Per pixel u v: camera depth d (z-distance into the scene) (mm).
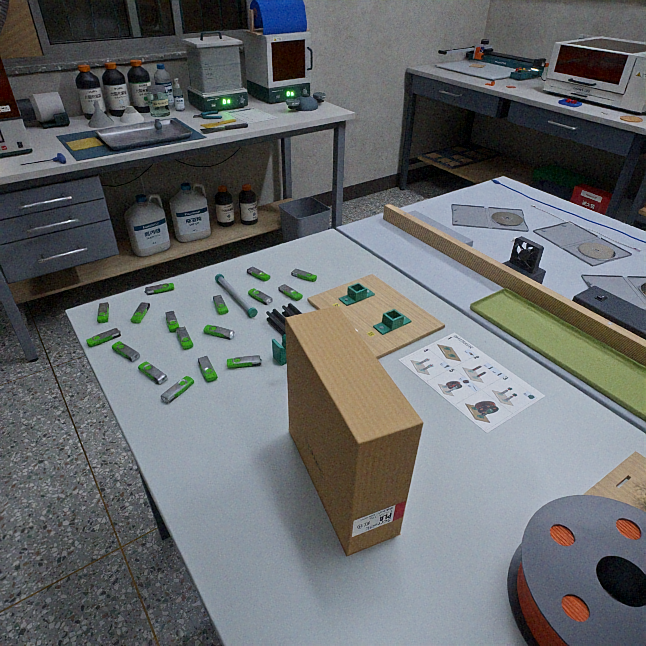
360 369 557
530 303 1018
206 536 625
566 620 490
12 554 1405
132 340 926
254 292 1038
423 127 3387
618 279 1111
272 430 760
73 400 1871
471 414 789
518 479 696
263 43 2236
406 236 1264
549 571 528
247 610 556
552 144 3142
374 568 595
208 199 2754
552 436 757
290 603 563
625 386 840
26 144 1776
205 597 567
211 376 838
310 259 1168
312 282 1090
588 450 737
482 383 845
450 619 551
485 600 568
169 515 647
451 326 970
